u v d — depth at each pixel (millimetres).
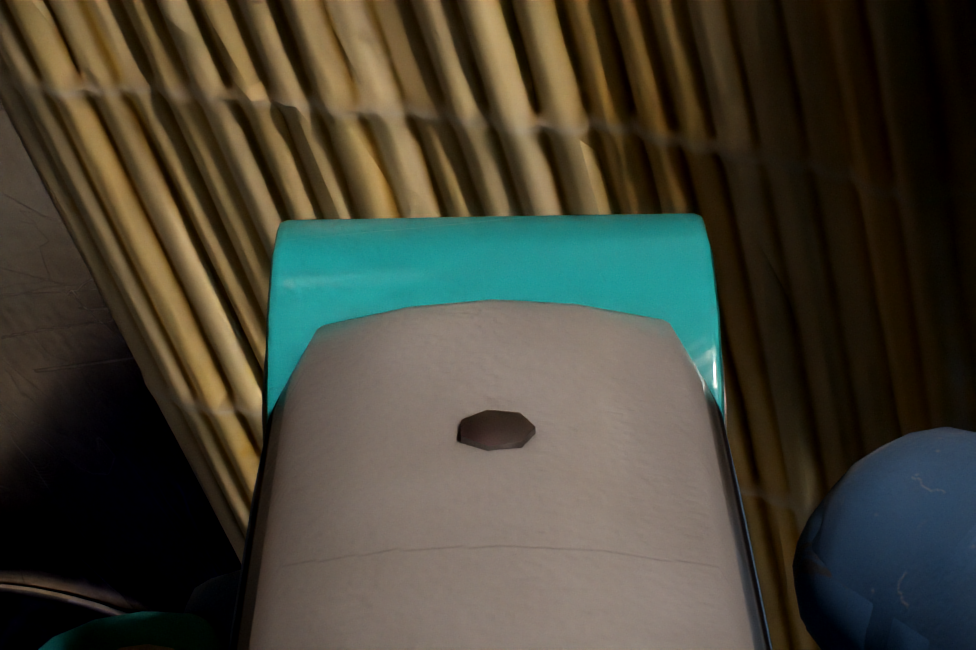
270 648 56
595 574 58
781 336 223
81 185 246
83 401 300
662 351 70
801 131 202
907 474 129
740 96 201
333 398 67
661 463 63
